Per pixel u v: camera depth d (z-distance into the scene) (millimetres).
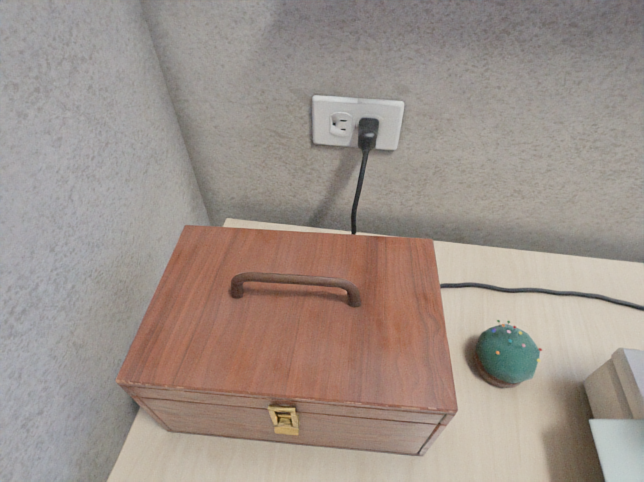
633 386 350
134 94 435
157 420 376
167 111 508
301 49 437
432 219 596
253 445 396
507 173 513
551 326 484
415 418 303
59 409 373
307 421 334
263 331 332
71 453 397
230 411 333
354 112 478
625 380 359
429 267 376
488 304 507
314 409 309
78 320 386
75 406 395
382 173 547
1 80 280
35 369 339
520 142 477
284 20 417
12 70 287
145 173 474
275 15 414
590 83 413
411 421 310
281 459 387
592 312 496
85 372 405
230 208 652
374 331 331
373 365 310
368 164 539
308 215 634
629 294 514
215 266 381
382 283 364
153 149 485
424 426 316
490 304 506
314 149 535
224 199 638
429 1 381
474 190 543
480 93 441
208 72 475
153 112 476
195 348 322
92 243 394
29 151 310
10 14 281
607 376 385
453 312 499
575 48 391
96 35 368
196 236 408
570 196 524
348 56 434
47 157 328
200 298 356
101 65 379
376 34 412
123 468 384
